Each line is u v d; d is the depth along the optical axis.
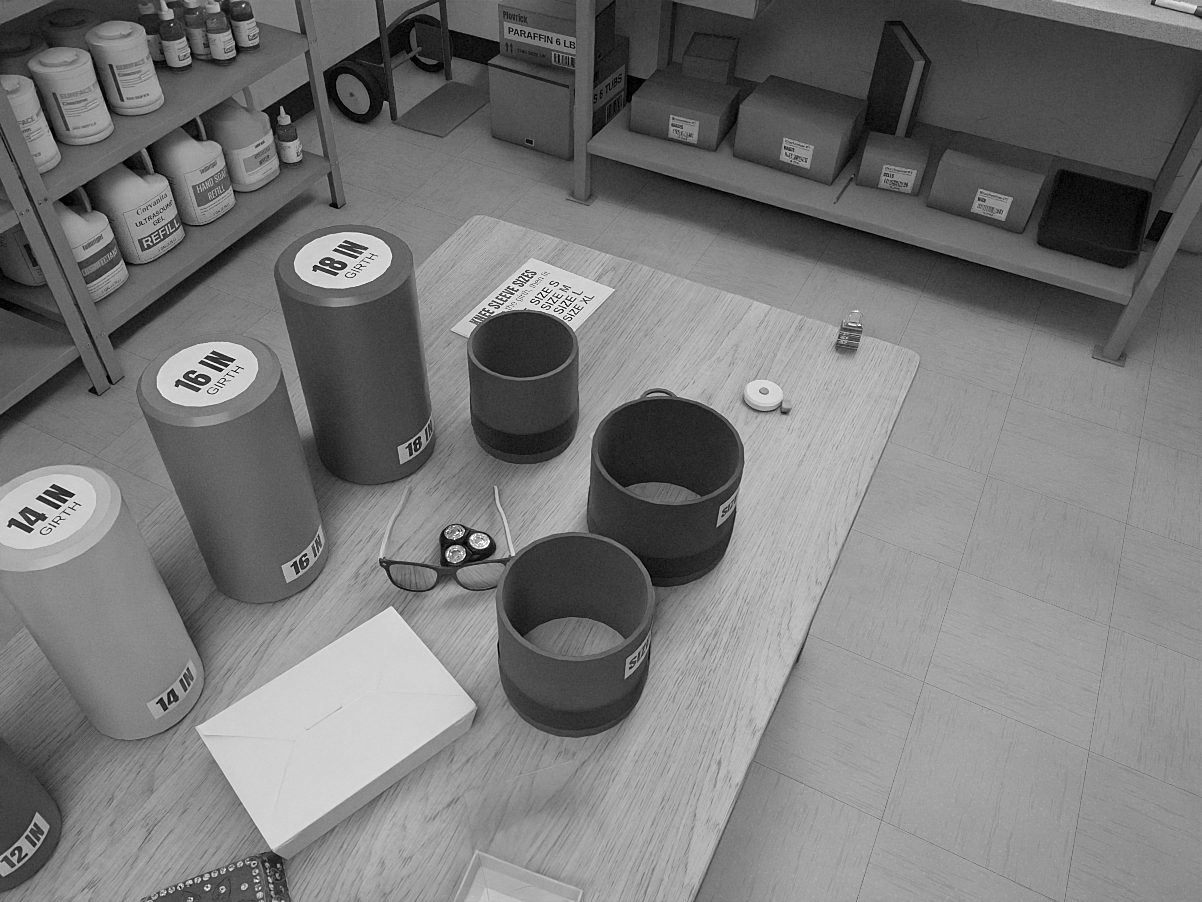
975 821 1.707
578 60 2.728
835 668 1.912
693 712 0.995
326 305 0.996
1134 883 1.641
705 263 2.833
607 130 2.950
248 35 2.494
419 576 1.069
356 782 0.887
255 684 1.004
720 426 1.099
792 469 1.233
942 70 2.945
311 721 0.922
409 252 1.060
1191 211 2.253
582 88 2.779
